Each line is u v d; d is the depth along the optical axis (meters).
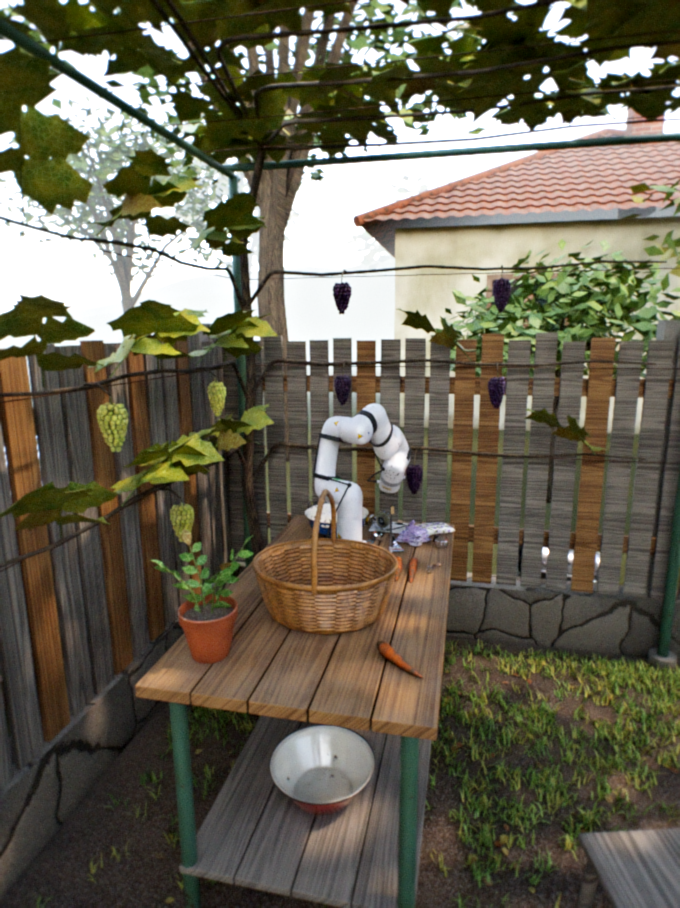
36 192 1.290
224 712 2.273
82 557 1.813
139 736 2.141
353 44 5.356
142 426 2.114
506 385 2.532
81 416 1.778
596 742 2.081
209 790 1.887
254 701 1.180
